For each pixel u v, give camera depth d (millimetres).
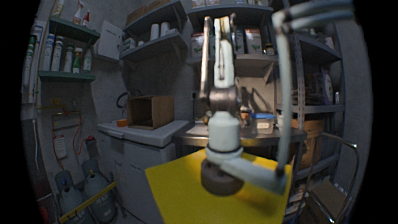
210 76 1076
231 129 259
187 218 185
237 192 245
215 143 274
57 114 314
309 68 743
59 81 328
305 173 458
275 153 880
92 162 636
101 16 705
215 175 266
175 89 1182
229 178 246
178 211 202
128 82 1334
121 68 1181
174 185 292
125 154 676
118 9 935
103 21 696
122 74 1209
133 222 693
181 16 1061
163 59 1205
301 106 470
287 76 121
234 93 261
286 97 125
